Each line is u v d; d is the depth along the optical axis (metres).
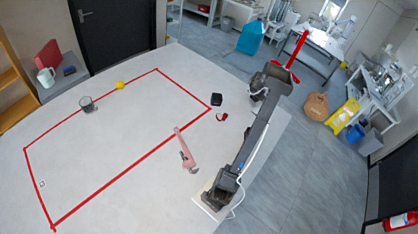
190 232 0.555
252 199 1.429
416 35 1.495
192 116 0.916
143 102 0.921
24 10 0.704
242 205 1.382
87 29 1.397
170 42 2.688
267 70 0.414
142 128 0.813
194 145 0.805
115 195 0.587
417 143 1.045
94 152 0.680
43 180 0.528
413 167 0.974
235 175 0.510
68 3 1.000
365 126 2.257
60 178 0.562
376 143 1.748
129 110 0.869
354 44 3.804
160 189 0.644
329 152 1.939
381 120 2.071
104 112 0.830
